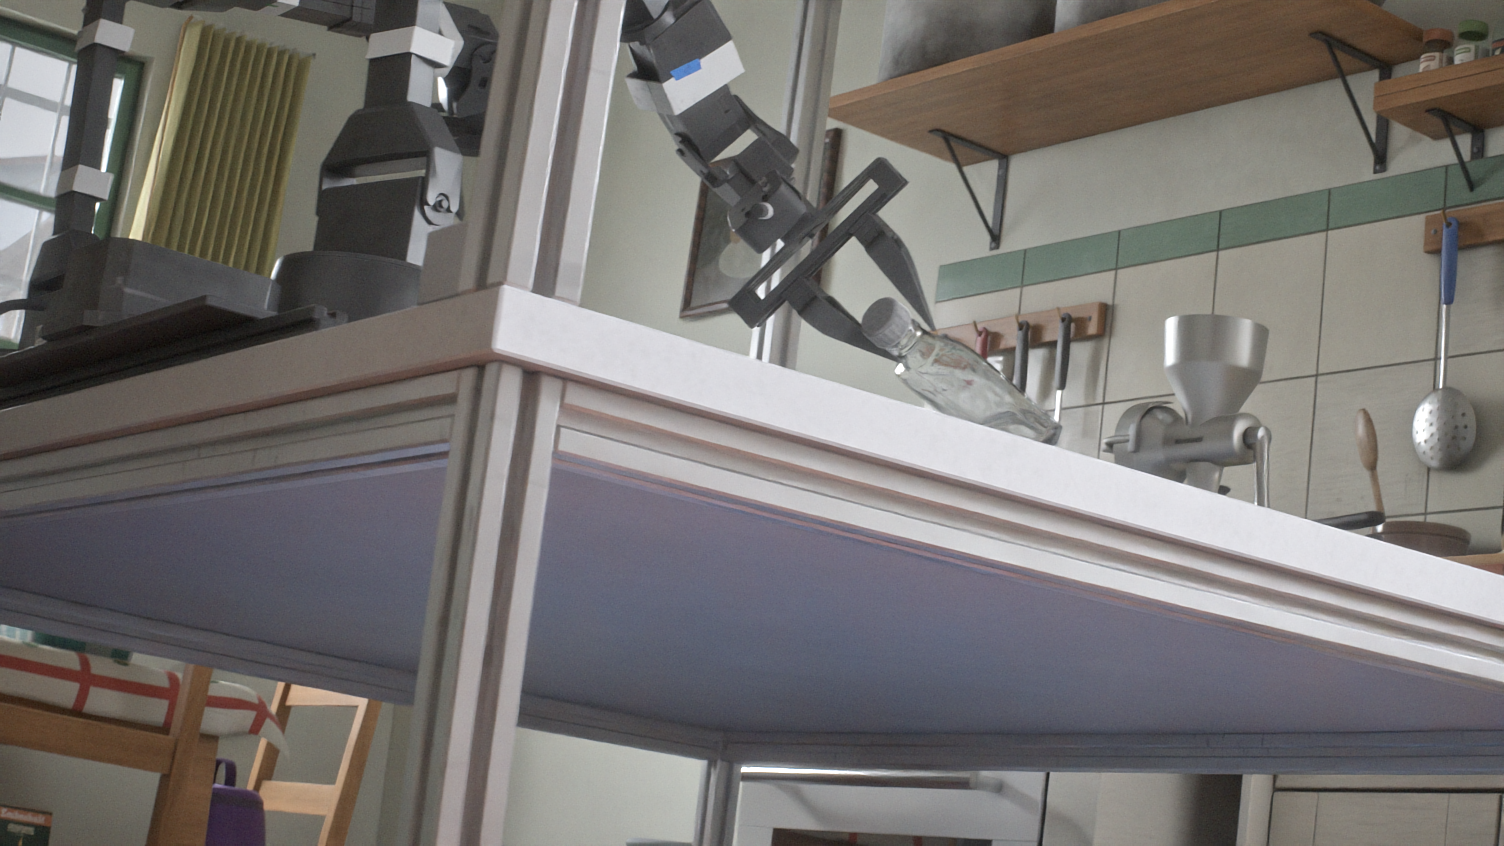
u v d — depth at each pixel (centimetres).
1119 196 377.6
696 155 181.7
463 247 112.1
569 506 144.8
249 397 125.1
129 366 141.8
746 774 304.4
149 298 141.0
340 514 158.5
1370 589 143.4
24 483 152.2
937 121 386.3
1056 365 372.7
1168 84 359.6
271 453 123.9
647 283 468.1
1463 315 321.8
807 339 426.9
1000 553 126.4
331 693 415.8
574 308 110.4
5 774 445.3
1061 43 348.8
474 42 224.2
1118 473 131.0
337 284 149.2
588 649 217.6
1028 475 126.9
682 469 114.4
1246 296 351.8
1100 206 380.2
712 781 283.8
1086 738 241.4
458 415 110.4
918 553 125.8
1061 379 371.4
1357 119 345.2
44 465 148.1
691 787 421.0
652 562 162.5
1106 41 346.0
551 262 110.5
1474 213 322.3
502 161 111.8
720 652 208.0
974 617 170.8
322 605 210.3
